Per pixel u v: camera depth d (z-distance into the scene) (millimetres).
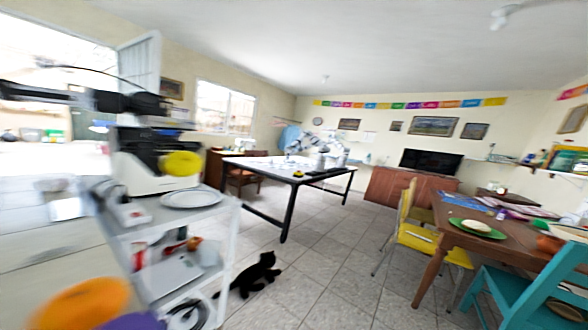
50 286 263
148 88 1521
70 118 5221
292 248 1579
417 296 1107
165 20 1708
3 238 343
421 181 2667
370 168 3441
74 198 523
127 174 579
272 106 3730
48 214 436
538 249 856
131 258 451
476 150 2587
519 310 736
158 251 801
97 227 410
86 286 210
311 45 1838
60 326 179
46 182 532
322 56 2053
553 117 2009
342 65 2229
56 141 4922
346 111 3616
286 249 1555
